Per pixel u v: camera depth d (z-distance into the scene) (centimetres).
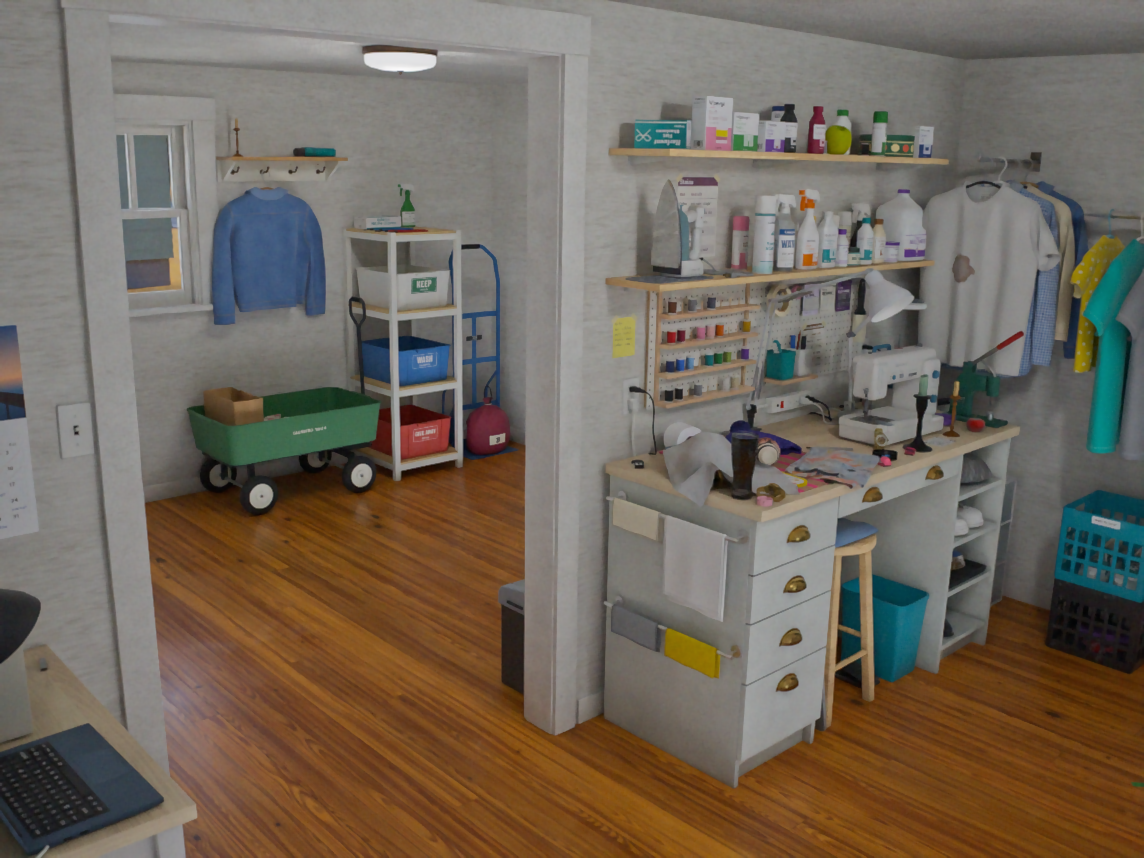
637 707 335.0
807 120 366.1
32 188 205.9
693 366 339.4
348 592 444.4
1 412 209.5
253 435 525.9
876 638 374.8
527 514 328.7
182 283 550.1
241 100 546.3
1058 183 409.7
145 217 530.4
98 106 209.7
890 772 318.6
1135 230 391.2
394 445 592.7
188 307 543.4
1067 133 404.1
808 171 371.8
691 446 313.7
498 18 270.0
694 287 309.7
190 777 308.8
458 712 349.9
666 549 307.6
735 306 350.3
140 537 232.7
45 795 168.0
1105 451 364.8
